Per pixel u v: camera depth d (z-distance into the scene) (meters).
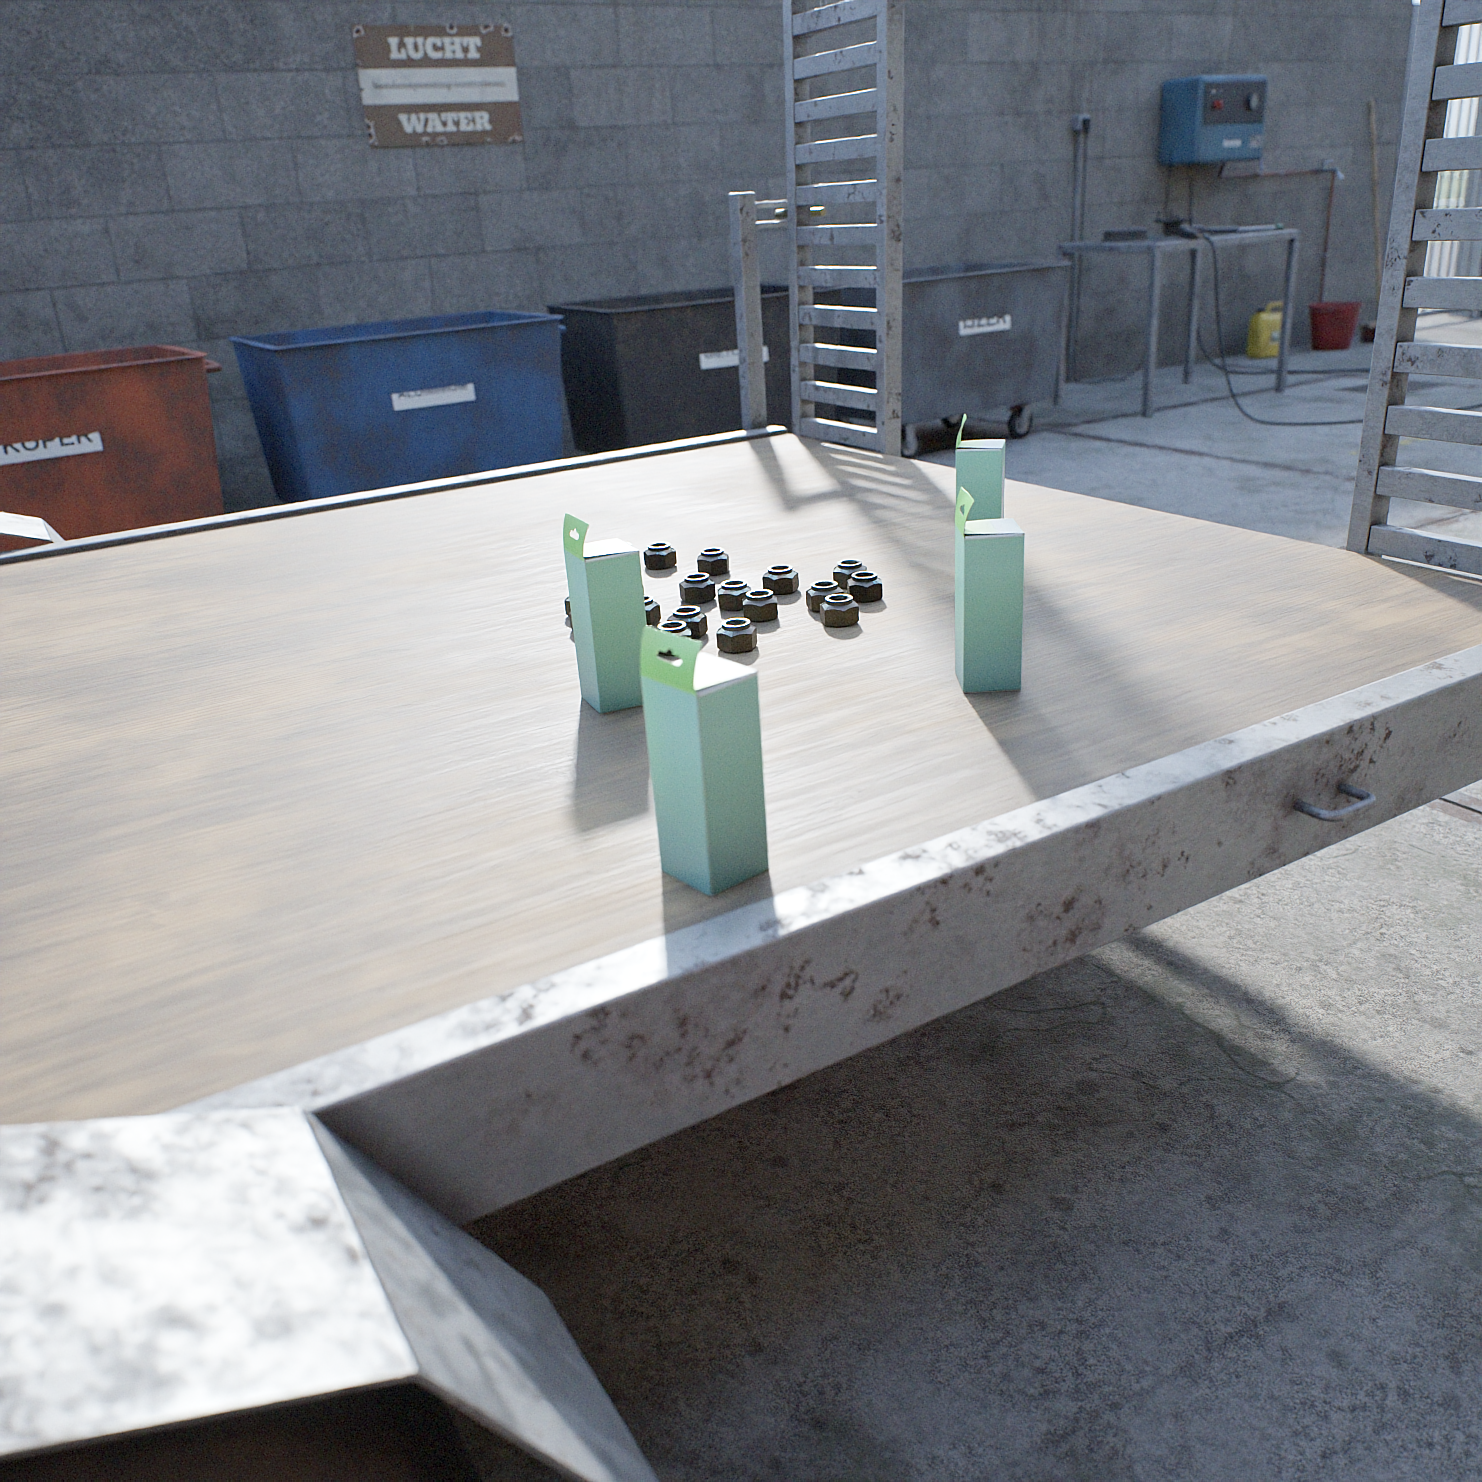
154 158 4.359
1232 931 1.803
